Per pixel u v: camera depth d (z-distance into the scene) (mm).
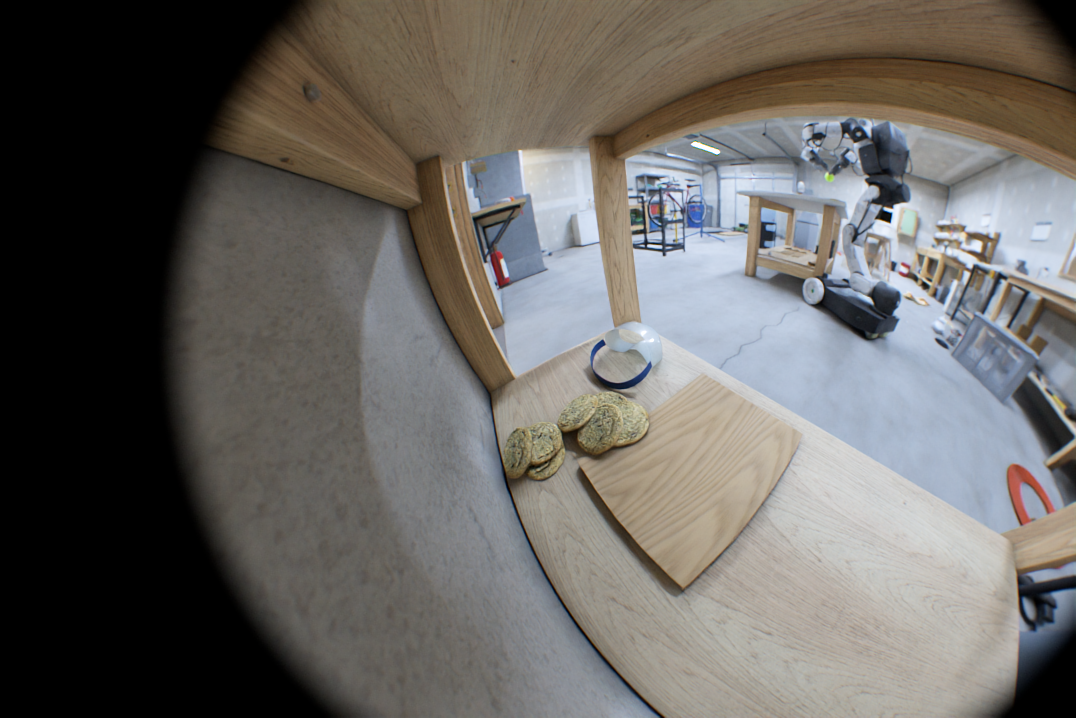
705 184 6428
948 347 674
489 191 1616
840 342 900
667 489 241
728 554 166
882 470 193
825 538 147
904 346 798
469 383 317
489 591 54
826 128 540
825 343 905
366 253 66
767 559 149
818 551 136
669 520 203
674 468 268
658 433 321
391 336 109
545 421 358
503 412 368
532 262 2491
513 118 159
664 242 2496
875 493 168
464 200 734
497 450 291
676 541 179
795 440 278
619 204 470
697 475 256
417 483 73
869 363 736
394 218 113
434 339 223
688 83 156
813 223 3027
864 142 480
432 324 227
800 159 3664
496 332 1192
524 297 1754
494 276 1768
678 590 132
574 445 318
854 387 638
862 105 63
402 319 138
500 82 74
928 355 683
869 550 103
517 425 343
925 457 288
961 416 299
